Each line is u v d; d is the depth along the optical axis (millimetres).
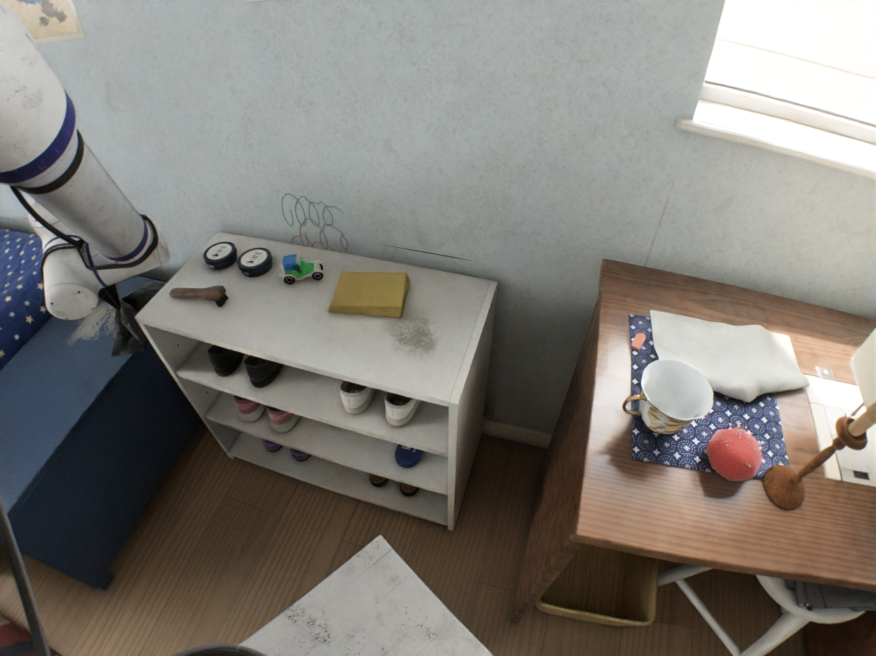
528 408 1280
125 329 1065
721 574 1079
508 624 1028
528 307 1018
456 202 882
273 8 696
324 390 1006
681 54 584
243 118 874
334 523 1211
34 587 1004
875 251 669
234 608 1035
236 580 1087
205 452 1352
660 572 1099
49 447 840
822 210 661
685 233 782
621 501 492
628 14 570
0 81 278
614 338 667
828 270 728
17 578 226
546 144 749
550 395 1212
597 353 647
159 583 1060
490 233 910
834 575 408
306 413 964
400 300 889
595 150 730
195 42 773
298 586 1086
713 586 1059
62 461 871
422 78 727
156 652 934
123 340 1050
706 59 577
